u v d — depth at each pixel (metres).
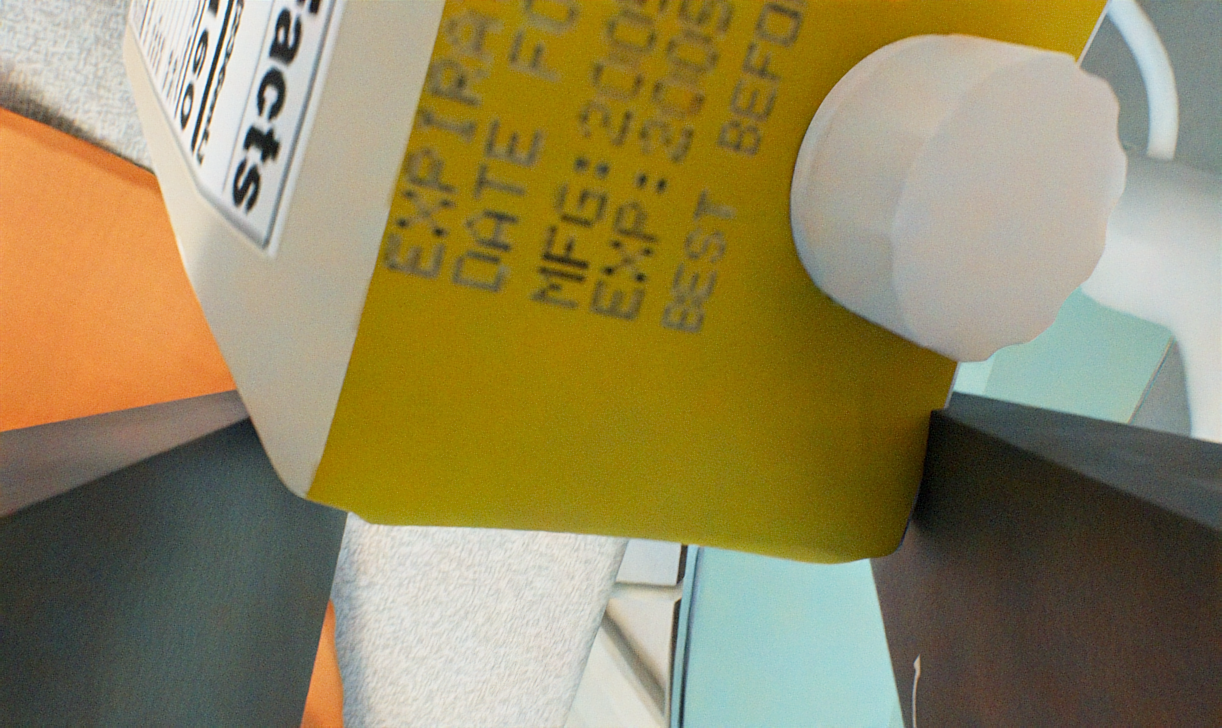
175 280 0.249
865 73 0.079
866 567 0.303
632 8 0.073
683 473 0.086
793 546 0.094
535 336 0.077
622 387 0.081
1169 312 0.256
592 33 0.072
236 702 0.085
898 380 0.092
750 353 0.084
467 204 0.073
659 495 0.085
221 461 0.081
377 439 0.076
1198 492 0.059
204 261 0.089
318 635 0.109
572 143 0.074
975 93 0.071
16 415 0.241
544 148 0.074
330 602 0.290
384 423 0.076
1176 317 0.254
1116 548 0.060
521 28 0.071
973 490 0.084
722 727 0.356
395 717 0.321
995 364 0.282
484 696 0.331
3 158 0.231
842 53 0.079
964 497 0.086
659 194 0.077
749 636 0.337
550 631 0.331
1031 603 0.072
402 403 0.076
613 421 0.082
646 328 0.080
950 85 0.072
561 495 0.082
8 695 0.052
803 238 0.082
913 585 0.100
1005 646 0.077
